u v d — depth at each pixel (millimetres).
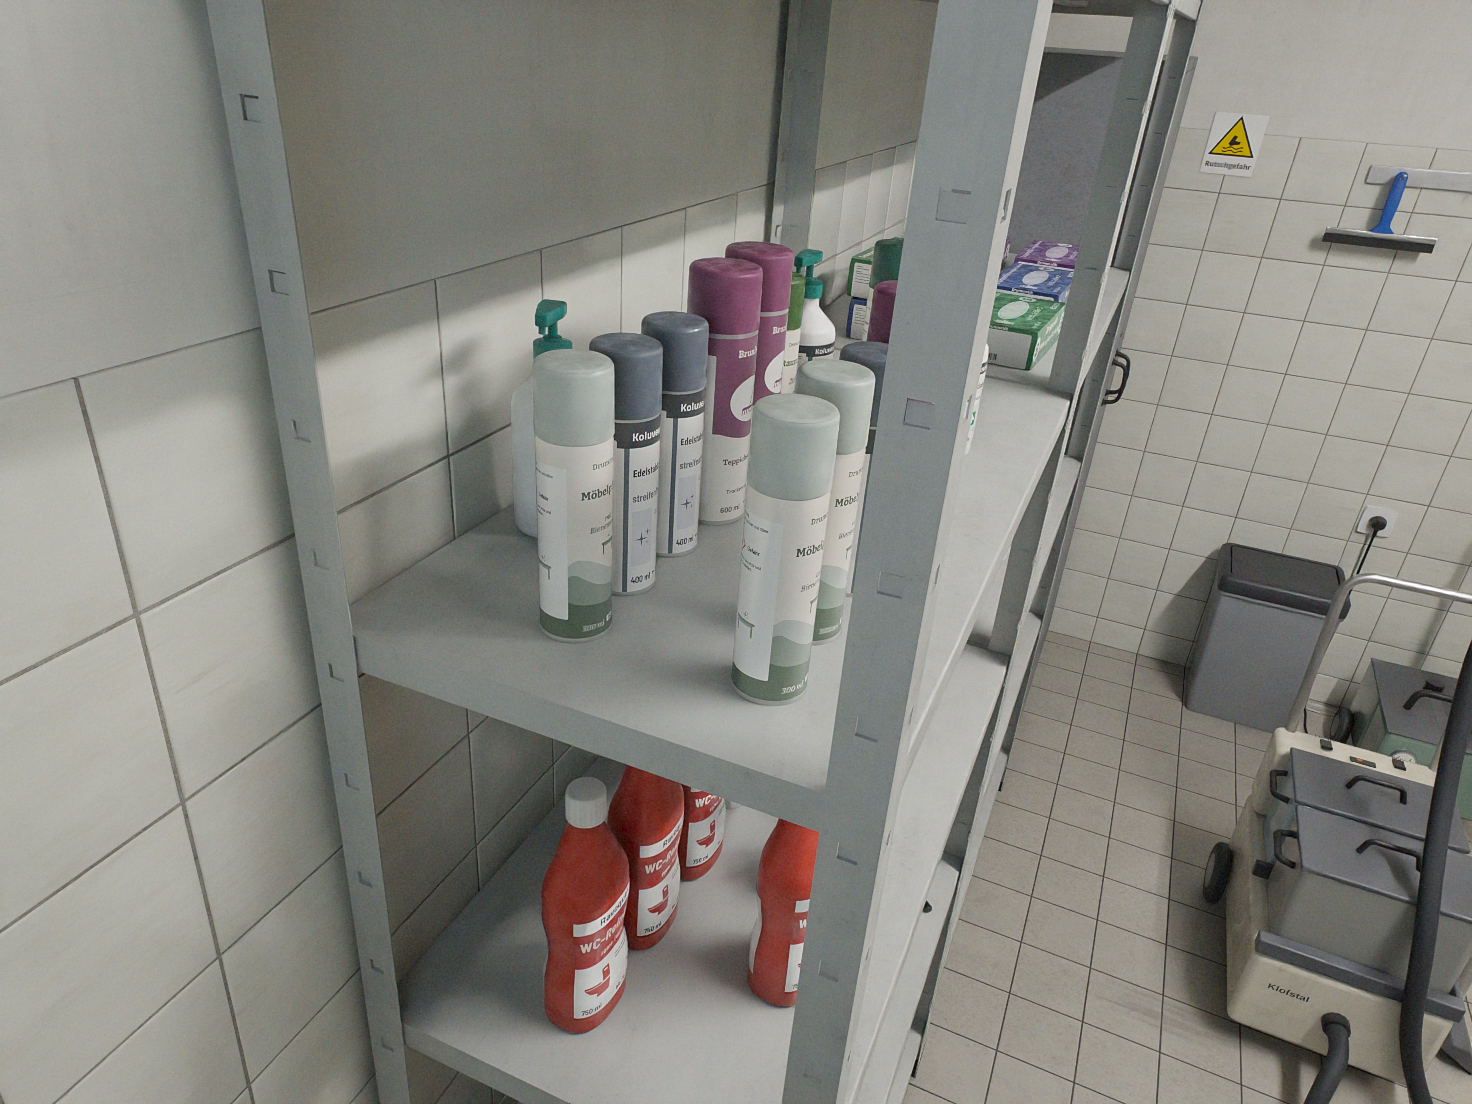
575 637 761
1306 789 2138
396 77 728
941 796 1286
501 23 818
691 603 826
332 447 756
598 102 972
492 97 829
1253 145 2745
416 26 735
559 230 963
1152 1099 2023
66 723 613
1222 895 2517
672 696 712
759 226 1411
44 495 565
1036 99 2119
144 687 657
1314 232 2774
